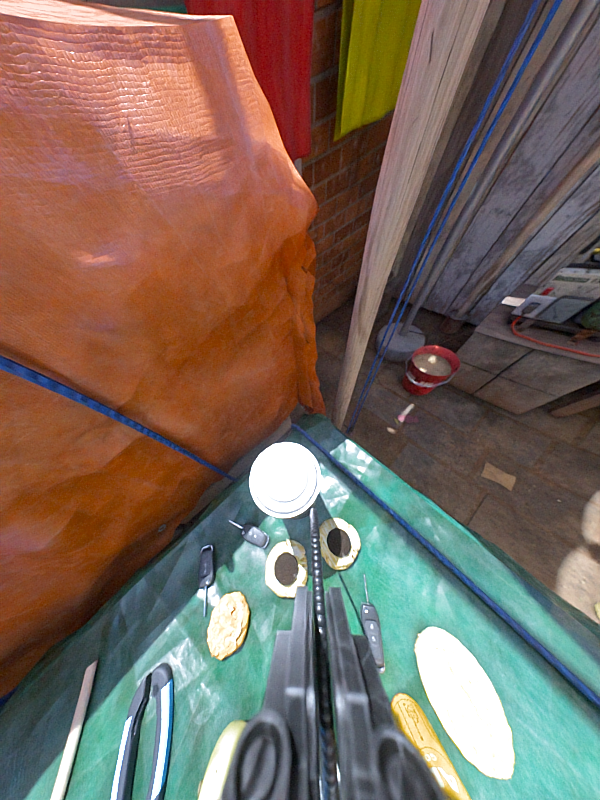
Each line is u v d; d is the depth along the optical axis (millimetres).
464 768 284
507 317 1157
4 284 176
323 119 1040
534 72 1099
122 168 179
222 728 305
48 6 231
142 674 335
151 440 339
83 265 177
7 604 357
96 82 168
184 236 205
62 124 163
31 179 162
